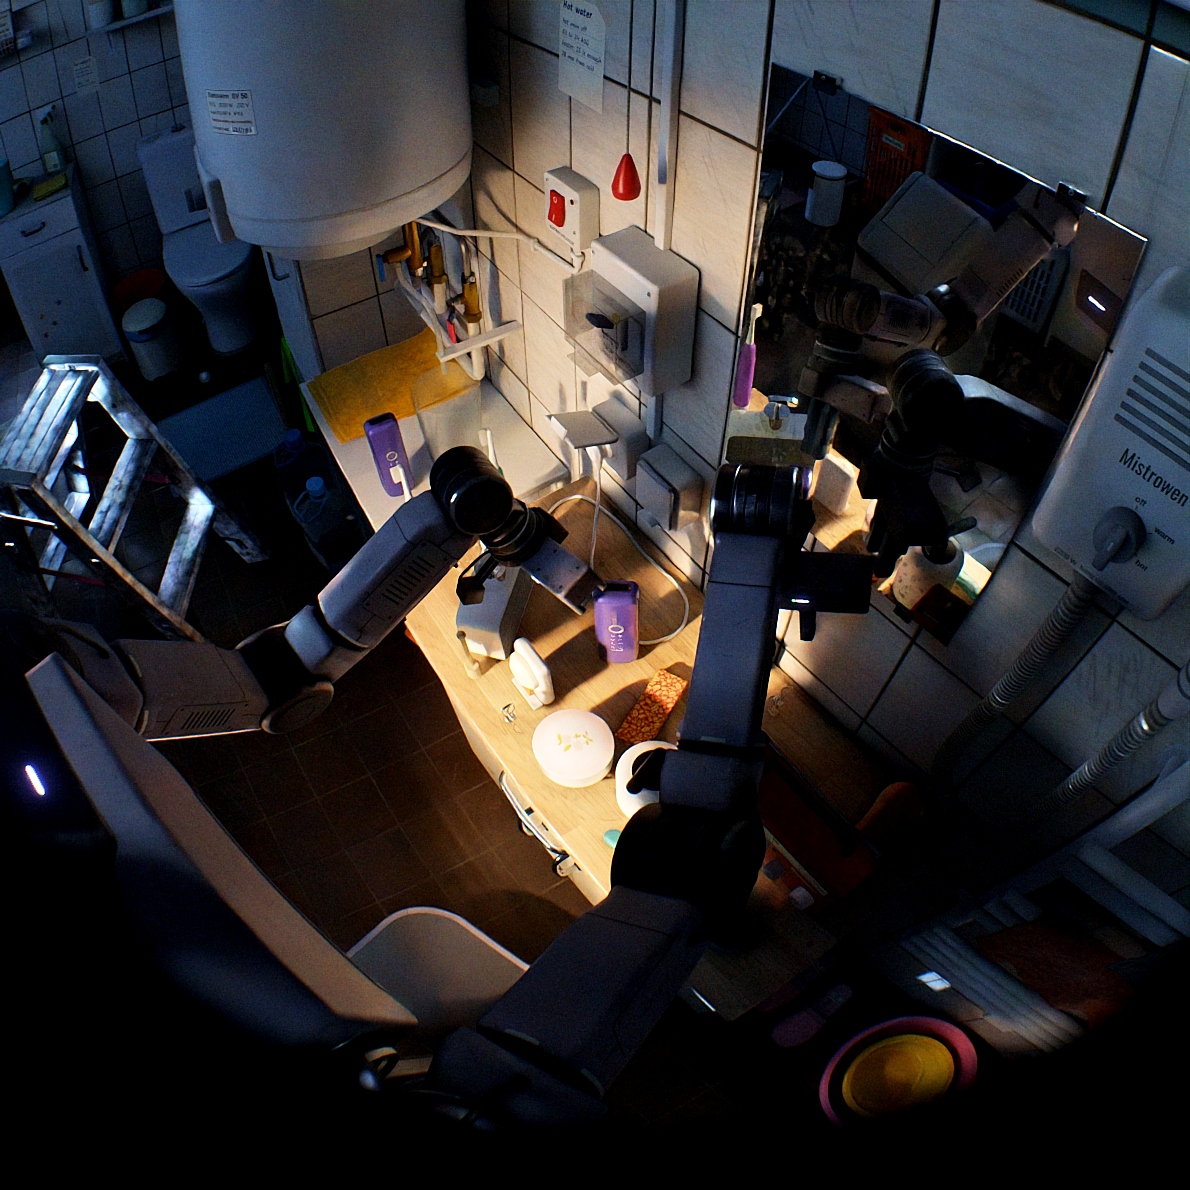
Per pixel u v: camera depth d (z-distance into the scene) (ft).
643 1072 2.927
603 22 2.611
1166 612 1.503
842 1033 3.147
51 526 3.848
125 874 0.721
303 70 2.504
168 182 8.186
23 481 3.611
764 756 2.409
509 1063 0.772
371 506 3.927
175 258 7.832
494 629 2.913
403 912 3.265
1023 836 1.782
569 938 1.160
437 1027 2.613
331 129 2.675
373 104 2.723
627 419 3.368
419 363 4.830
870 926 3.393
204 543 5.313
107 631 5.254
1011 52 1.471
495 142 3.646
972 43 1.542
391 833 4.368
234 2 2.300
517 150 3.486
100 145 7.749
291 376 8.404
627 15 2.497
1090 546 1.369
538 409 4.347
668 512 3.115
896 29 1.693
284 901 1.119
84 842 0.417
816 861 2.047
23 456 3.853
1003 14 1.450
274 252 3.183
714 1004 1.824
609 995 0.981
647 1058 3.030
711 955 2.006
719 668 1.752
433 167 3.097
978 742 2.220
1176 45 1.152
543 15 2.920
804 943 2.037
